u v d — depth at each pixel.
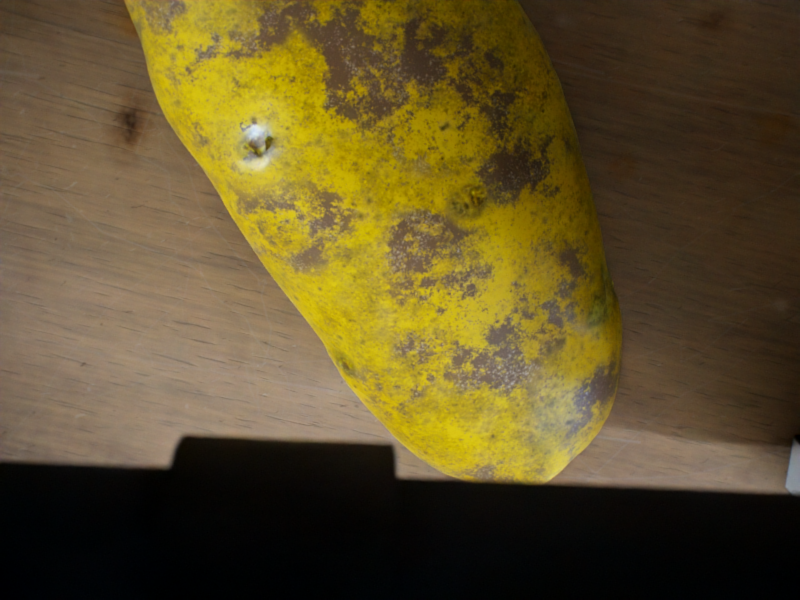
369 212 0.293
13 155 0.320
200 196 0.325
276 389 0.333
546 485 0.084
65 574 0.072
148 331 0.329
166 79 0.297
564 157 0.303
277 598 0.070
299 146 0.291
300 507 0.074
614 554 0.075
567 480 0.342
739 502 0.081
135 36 0.318
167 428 0.333
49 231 0.324
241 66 0.290
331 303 0.302
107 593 0.071
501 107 0.296
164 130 0.322
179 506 0.074
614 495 0.081
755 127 0.332
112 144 0.322
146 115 0.321
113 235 0.325
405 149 0.292
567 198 0.302
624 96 0.329
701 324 0.339
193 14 0.290
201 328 0.330
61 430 0.331
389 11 0.288
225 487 0.075
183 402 0.332
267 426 0.334
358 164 0.291
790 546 0.076
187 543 0.072
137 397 0.331
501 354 0.302
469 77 0.294
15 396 0.329
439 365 0.301
